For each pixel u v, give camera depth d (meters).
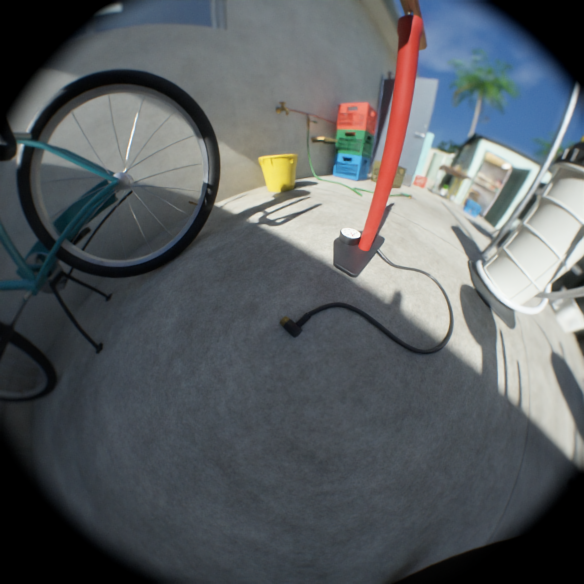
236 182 0.810
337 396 0.167
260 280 0.319
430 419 0.108
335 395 0.168
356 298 0.284
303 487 0.065
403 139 0.130
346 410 0.150
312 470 0.086
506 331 0.154
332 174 1.490
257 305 0.277
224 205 0.732
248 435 0.122
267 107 0.502
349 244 0.380
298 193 0.787
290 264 0.352
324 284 0.310
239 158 0.694
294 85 0.424
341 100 0.703
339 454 0.102
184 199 0.609
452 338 0.197
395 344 0.213
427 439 0.085
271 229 0.472
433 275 0.326
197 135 0.205
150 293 0.292
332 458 0.099
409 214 0.659
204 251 0.409
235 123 0.484
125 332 0.197
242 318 0.257
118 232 0.356
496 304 0.205
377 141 1.520
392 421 0.126
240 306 0.275
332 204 0.645
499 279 0.198
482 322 0.201
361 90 0.655
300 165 1.093
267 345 0.224
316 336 0.235
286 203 0.655
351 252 0.361
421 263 0.360
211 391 0.162
